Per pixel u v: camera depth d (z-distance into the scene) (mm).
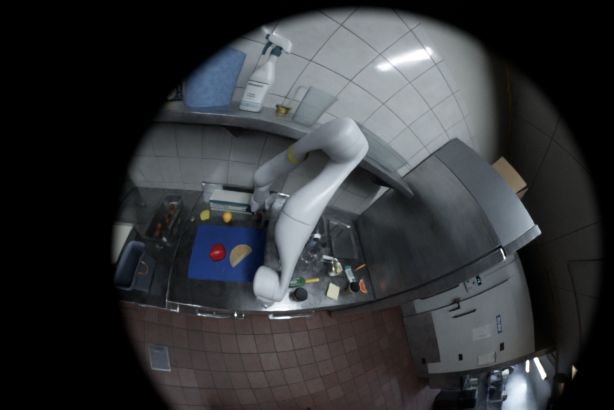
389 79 227
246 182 564
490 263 430
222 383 355
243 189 575
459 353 1325
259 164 507
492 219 422
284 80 155
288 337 1125
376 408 1070
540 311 628
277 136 410
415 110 389
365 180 856
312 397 837
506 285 1021
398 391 1428
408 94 299
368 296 939
